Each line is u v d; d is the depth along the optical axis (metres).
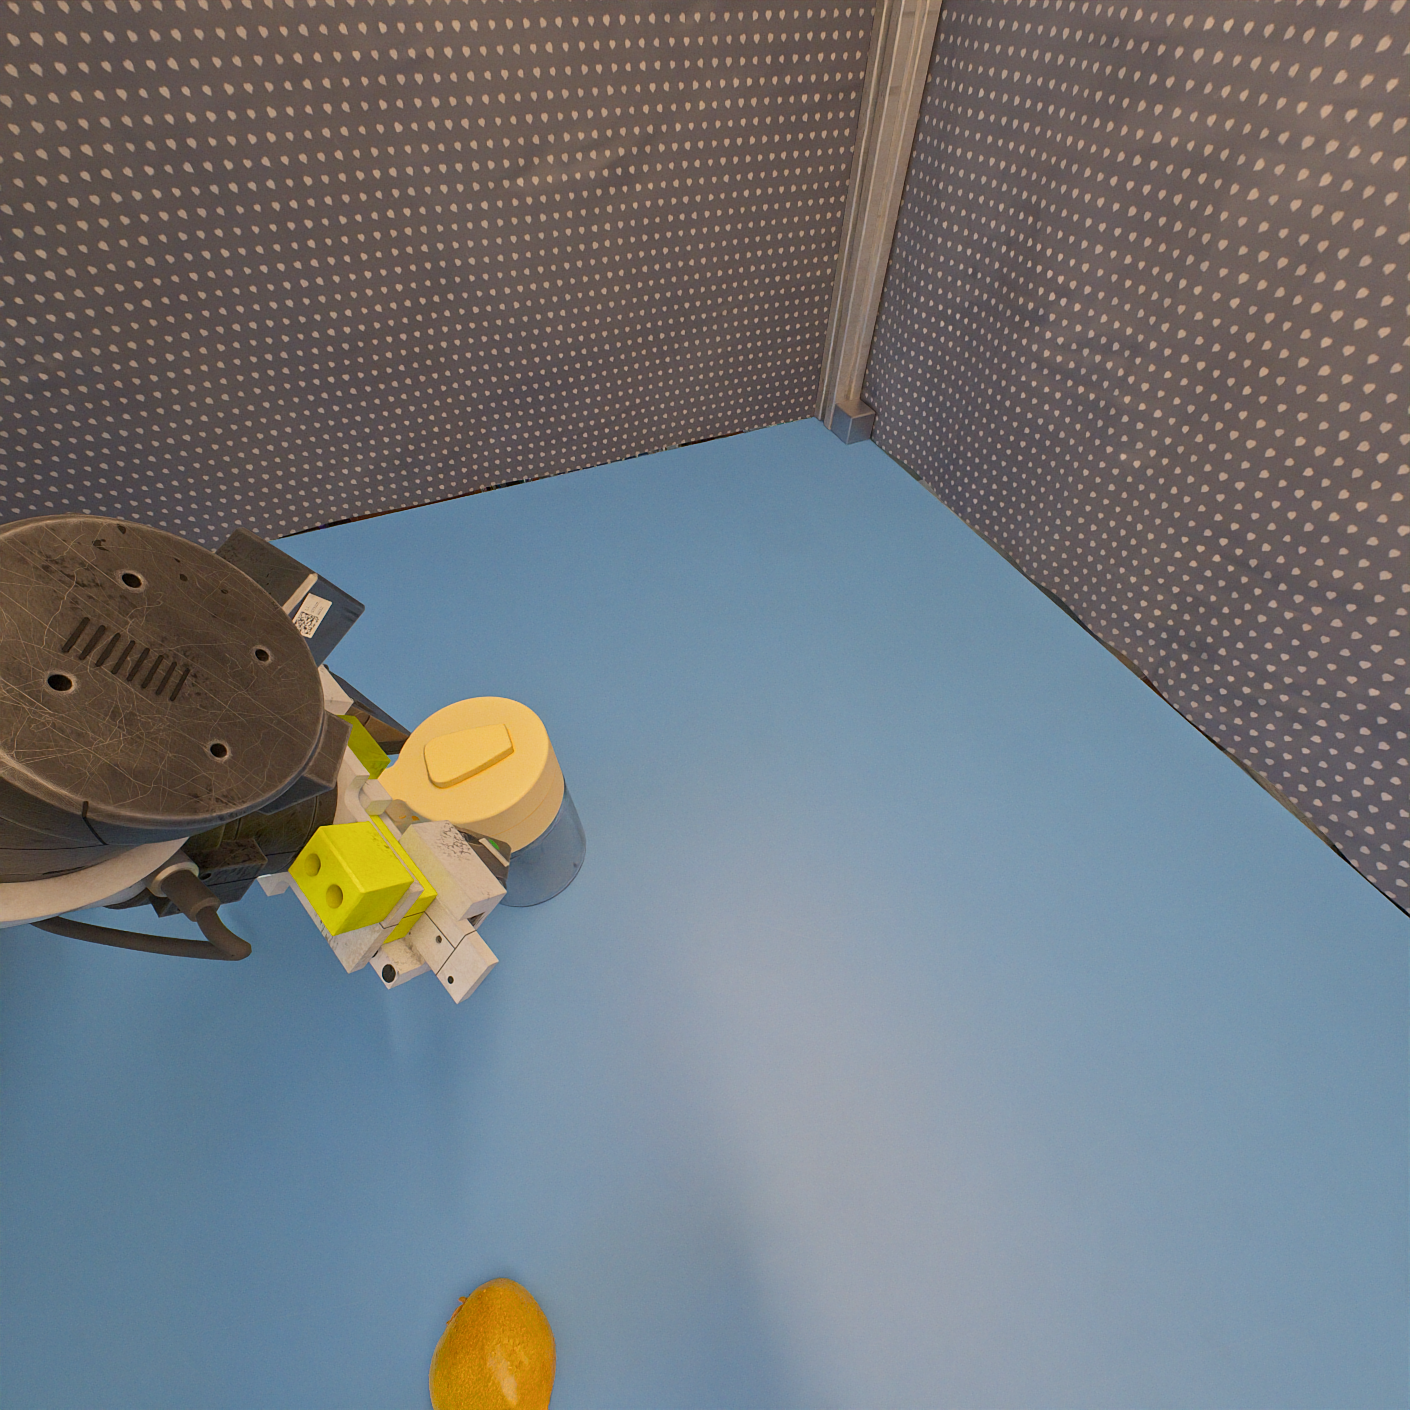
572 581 0.599
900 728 0.494
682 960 0.383
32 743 0.091
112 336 0.473
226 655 0.123
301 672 0.137
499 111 0.469
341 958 0.213
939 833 0.437
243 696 0.123
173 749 0.108
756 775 0.466
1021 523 0.603
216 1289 0.290
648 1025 0.360
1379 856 0.409
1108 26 0.402
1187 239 0.401
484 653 0.540
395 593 0.586
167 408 0.520
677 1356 0.278
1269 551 0.416
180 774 0.108
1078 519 0.540
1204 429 0.428
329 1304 0.287
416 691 0.513
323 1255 0.298
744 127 0.541
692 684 0.520
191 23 0.384
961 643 0.552
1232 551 0.439
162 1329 0.282
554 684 0.519
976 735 0.490
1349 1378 0.275
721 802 0.451
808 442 0.761
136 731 0.104
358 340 0.542
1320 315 0.353
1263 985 0.377
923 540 0.643
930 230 0.582
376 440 0.609
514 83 0.461
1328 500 0.378
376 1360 0.276
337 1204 0.309
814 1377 0.274
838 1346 0.280
